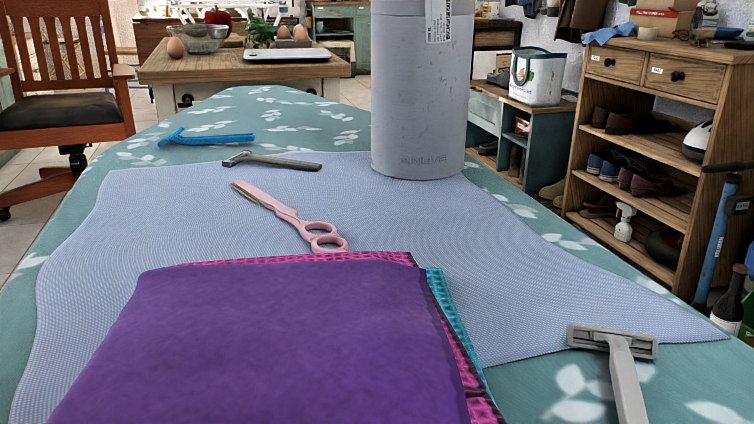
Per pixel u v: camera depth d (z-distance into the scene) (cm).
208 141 61.0
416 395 21.7
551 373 26.1
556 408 24.0
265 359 23.0
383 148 50.9
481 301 31.7
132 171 52.7
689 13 204.4
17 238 245.5
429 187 49.0
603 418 23.5
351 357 23.2
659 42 194.5
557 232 40.5
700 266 192.6
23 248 236.5
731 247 192.9
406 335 24.8
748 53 165.1
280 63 141.3
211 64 139.0
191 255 36.9
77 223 41.8
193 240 39.0
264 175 51.9
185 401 20.9
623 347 25.4
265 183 49.9
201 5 245.6
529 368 26.4
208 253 37.2
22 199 263.4
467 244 38.5
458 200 46.0
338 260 32.1
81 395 21.2
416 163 49.9
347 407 21.0
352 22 639.4
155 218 42.6
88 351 27.5
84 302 31.6
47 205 280.7
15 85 273.7
